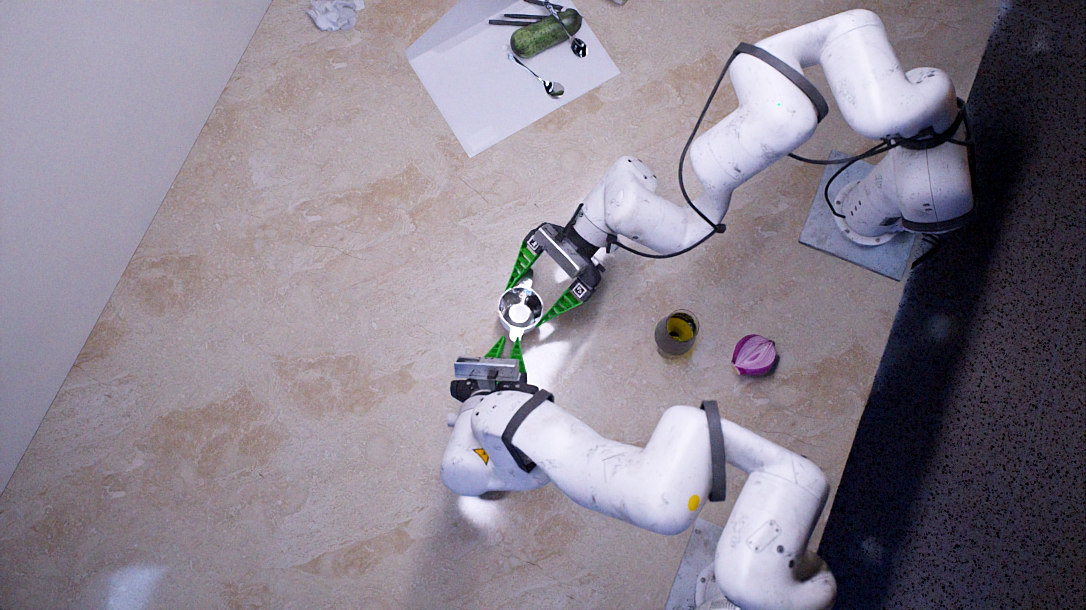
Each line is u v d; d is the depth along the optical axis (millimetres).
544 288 1590
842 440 1532
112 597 1464
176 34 1462
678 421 979
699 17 1717
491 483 1184
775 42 1115
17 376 1414
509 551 1485
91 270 1493
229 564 1477
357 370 1554
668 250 1314
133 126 1448
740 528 939
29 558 1477
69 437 1523
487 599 1468
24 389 1445
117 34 1321
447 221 1618
